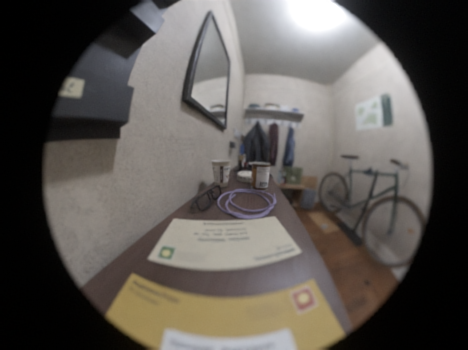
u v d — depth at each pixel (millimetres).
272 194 336
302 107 1408
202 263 94
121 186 105
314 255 94
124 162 110
